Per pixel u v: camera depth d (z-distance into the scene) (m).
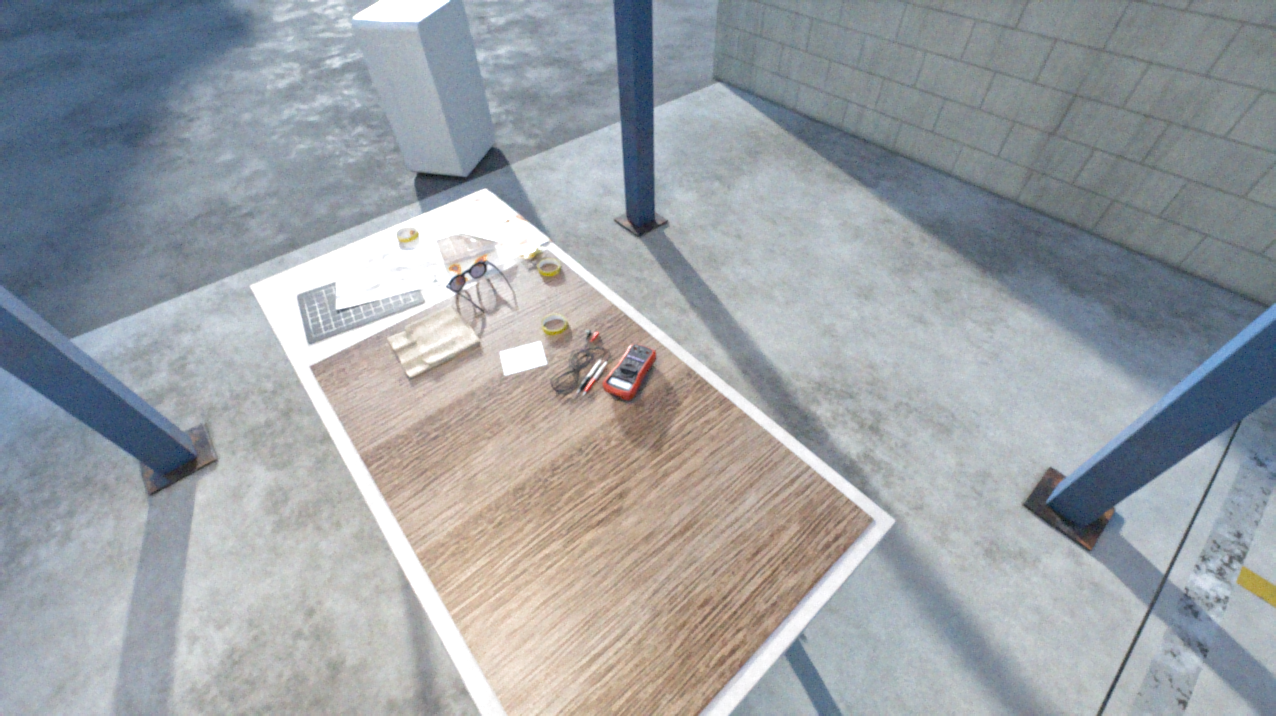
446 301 1.431
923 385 2.178
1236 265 2.477
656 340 1.326
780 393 2.158
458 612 0.906
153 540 1.776
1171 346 2.305
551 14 5.441
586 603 0.914
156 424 1.815
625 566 0.955
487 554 0.972
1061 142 2.751
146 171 3.407
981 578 1.664
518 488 1.060
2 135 3.766
